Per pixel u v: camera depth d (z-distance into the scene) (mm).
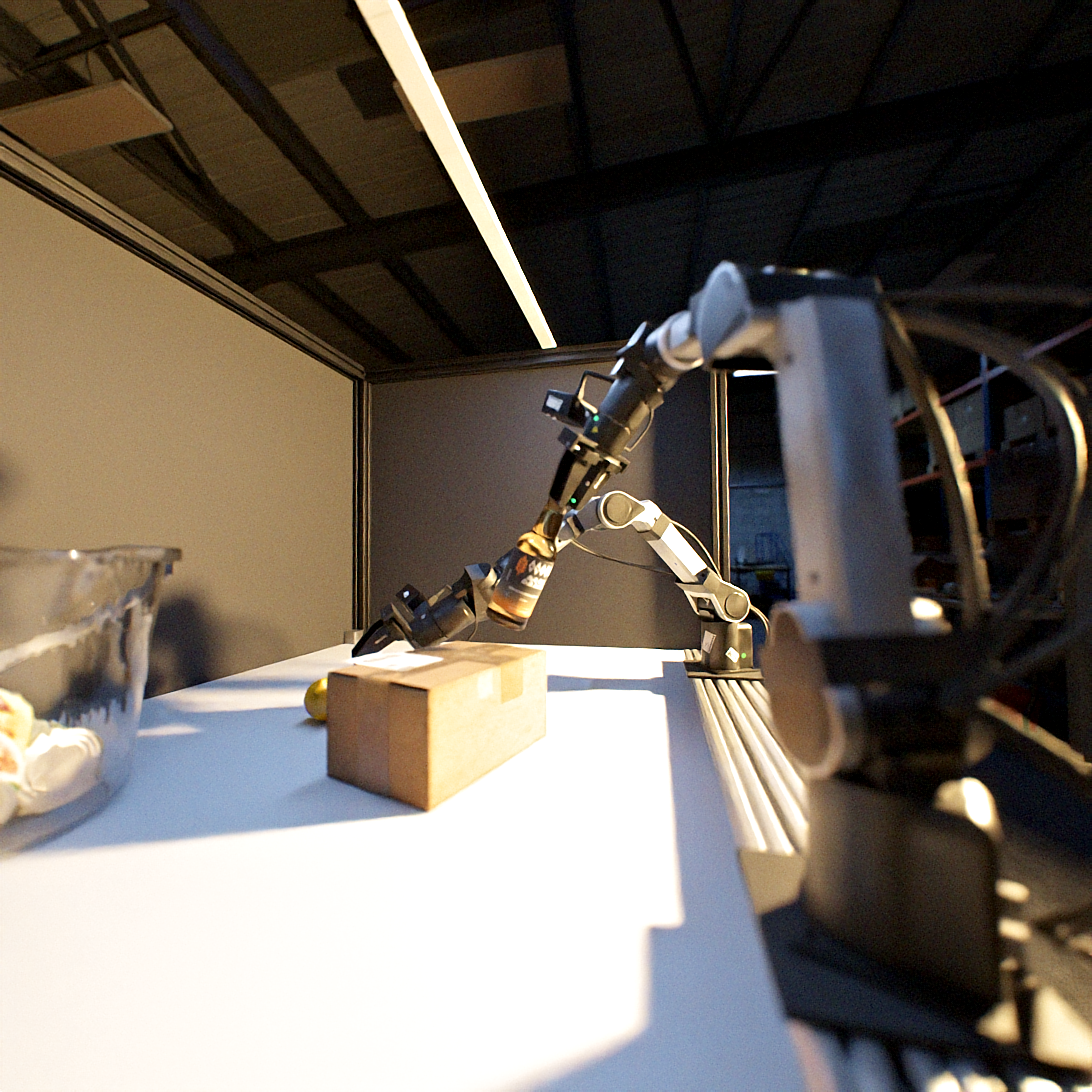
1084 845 1684
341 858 394
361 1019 255
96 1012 260
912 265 7668
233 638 1028
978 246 7283
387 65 4072
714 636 873
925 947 232
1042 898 1427
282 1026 252
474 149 4941
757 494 11570
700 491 1261
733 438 11899
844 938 250
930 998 221
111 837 425
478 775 528
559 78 3230
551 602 1341
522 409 1374
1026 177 5639
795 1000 225
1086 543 2343
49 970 286
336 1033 248
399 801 483
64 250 738
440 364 1391
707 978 279
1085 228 5757
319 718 708
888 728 242
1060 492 293
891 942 238
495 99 3375
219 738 660
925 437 8697
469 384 1411
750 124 4891
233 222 5186
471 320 8344
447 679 503
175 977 281
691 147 4878
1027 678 3949
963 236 7137
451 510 1414
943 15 3984
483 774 535
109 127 3558
